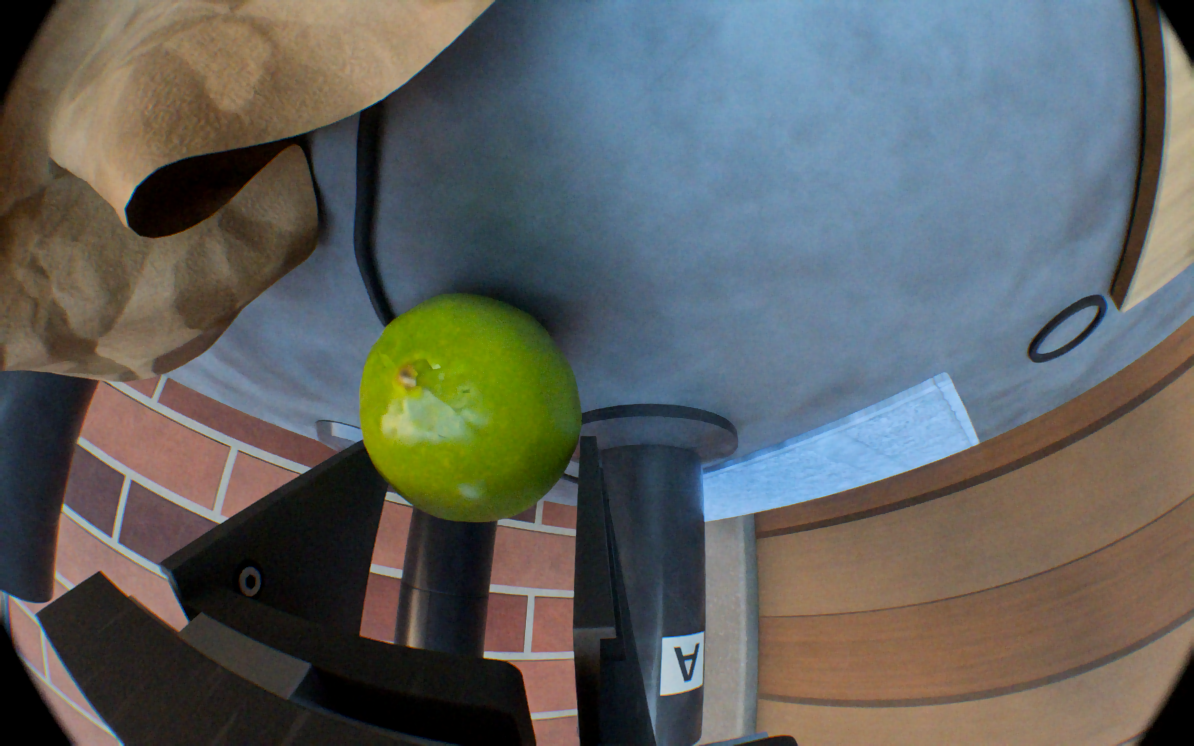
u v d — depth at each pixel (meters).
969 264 0.081
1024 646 0.137
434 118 0.062
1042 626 0.131
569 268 0.099
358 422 0.219
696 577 0.152
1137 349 0.091
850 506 0.370
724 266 0.095
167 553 0.164
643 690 0.067
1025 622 0.149
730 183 0.074
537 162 0.072
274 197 0.066
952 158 0.056
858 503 0.363
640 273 0.099
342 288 0.107
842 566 0.347
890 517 0.324
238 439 0.256
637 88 0.058
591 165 0.073
